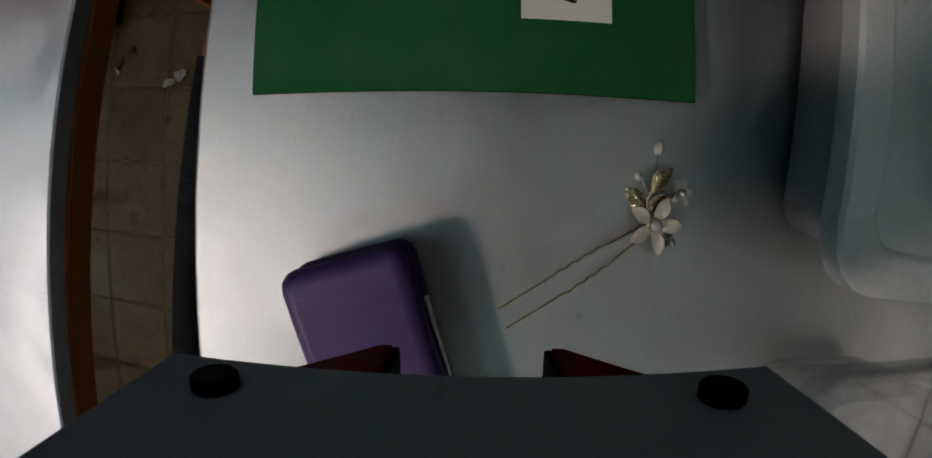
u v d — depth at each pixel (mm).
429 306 211
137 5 1022
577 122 219
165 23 1030
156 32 1033
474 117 219
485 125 220
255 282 229
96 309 1126
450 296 230
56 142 209
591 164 222
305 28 199
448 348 233
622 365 234
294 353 234
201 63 802
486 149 221
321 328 196
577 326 231
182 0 1023
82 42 211
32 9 196
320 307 195
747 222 225
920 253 154
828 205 160
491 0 198
